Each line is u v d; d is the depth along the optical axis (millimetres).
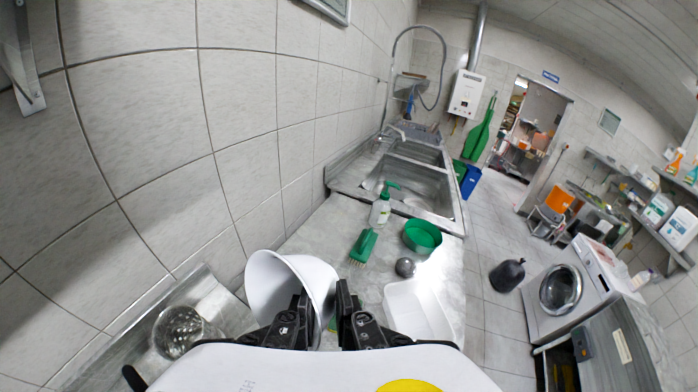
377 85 1125
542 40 985
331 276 132
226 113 318
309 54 450
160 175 243
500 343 829
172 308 240
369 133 1345
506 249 1635
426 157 1683
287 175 594
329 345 340
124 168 184
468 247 1680
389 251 579
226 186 387
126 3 86
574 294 539
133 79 150
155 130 211
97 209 157
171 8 139
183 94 228
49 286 84
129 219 209
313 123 618
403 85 1581
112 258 186
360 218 709
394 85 1639
